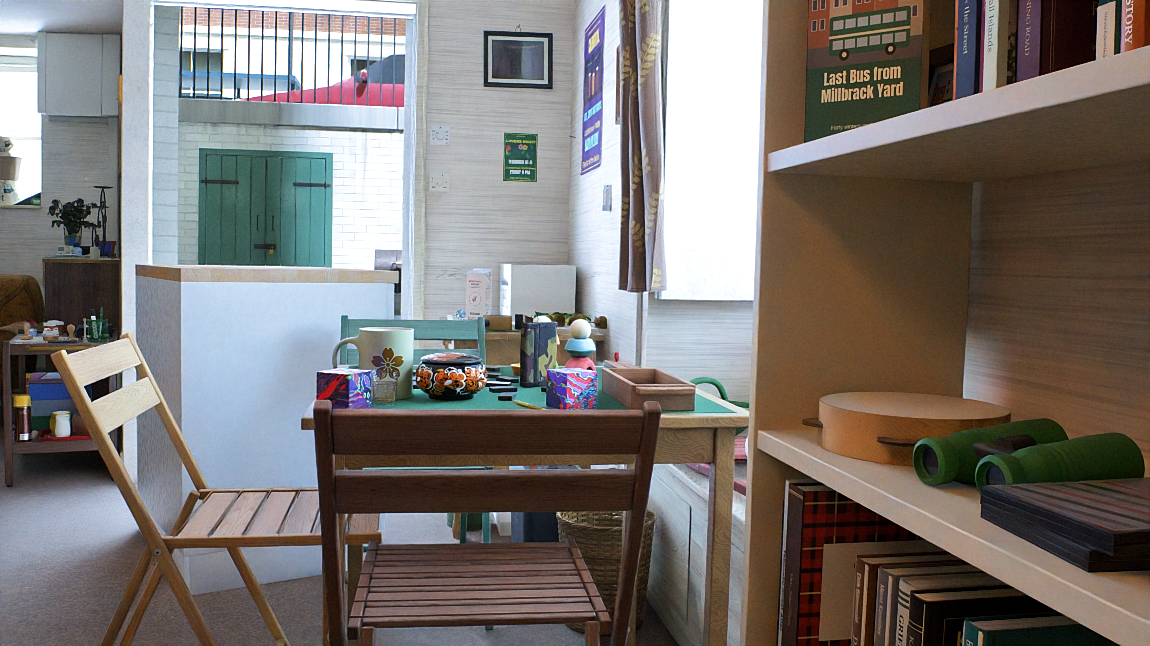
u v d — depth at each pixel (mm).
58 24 6355
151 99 4020
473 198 4114
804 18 1083
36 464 4211
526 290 3748
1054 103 594
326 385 1517
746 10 2681
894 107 970
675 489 2458
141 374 1951
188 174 8831
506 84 4093
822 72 1023
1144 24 617
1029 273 1061
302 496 1959
